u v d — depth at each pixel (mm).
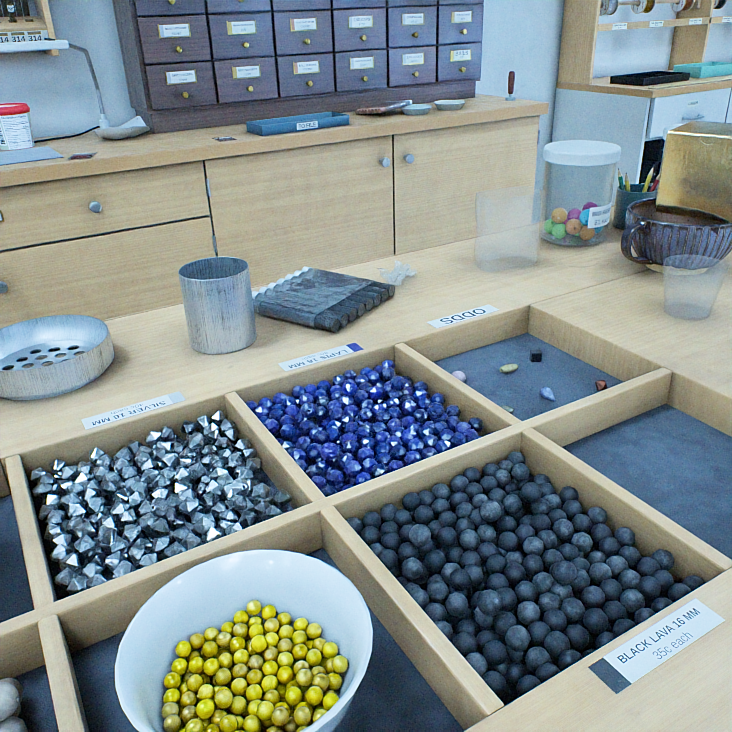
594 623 426
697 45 3211
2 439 607
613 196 2959
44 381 656
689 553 467
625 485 582
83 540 507
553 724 352
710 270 919
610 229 1095
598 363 763
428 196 2363
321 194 2155
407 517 520
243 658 403
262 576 437
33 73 2061
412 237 2395
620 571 468
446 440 605
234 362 725
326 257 2251
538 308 827
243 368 712
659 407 690
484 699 367
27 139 1945
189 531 514
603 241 1043
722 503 557
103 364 700
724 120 2949
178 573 465
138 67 2022
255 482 580
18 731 375
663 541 485
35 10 1991
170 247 1976
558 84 3062
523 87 2992
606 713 356
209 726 363
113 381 696
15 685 403
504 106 2400
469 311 823
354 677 353
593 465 608
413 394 688
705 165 843
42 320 759
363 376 713
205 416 653
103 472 587
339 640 412
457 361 793
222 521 529
